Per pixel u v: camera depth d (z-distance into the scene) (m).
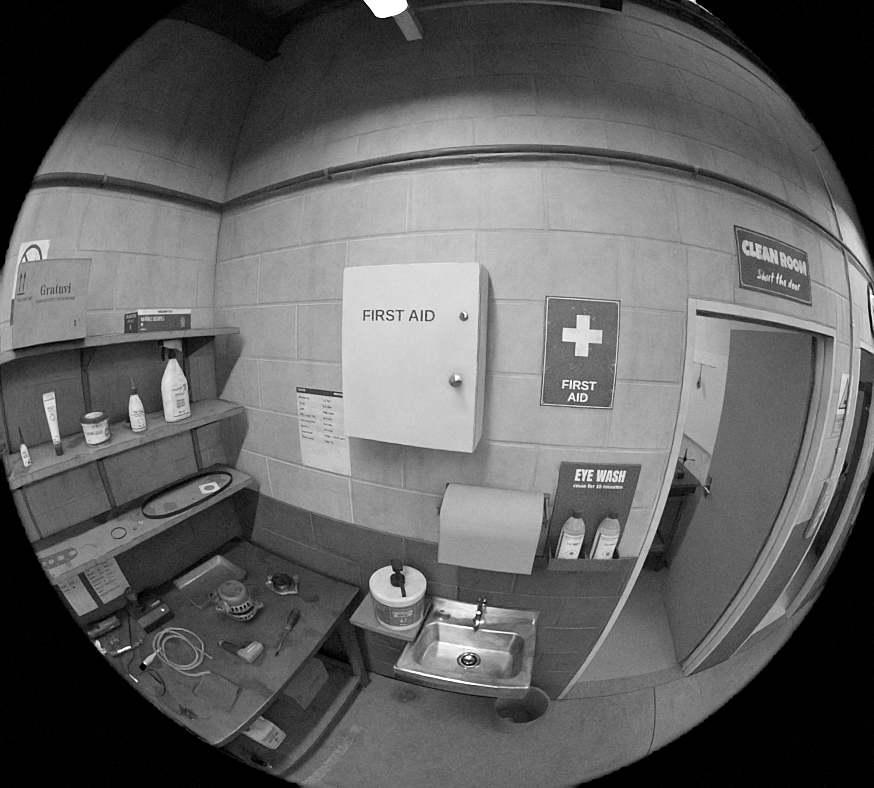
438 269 0.762
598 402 0.834
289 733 0.564
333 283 1.010
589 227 0.789
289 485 1.169
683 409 0.767
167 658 0.398
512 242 0.852
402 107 0.878
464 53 0.790
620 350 0.807
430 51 0.818
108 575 0.502
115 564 0.565
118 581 0.541
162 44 0.329
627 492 0.822
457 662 0.843
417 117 0.871
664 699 0.652
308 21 0.922
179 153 0.809
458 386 0.752
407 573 0.971
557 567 0.820
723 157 0.608
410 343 0.801
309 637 0.781
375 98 0.897
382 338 0.819
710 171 0.605
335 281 1.007
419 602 0.876
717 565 1.099
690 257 0.713
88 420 0.490
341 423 1.055
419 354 0.798
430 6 0.543
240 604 0.740
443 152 0.823
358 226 0.966
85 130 0.268
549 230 0.823
